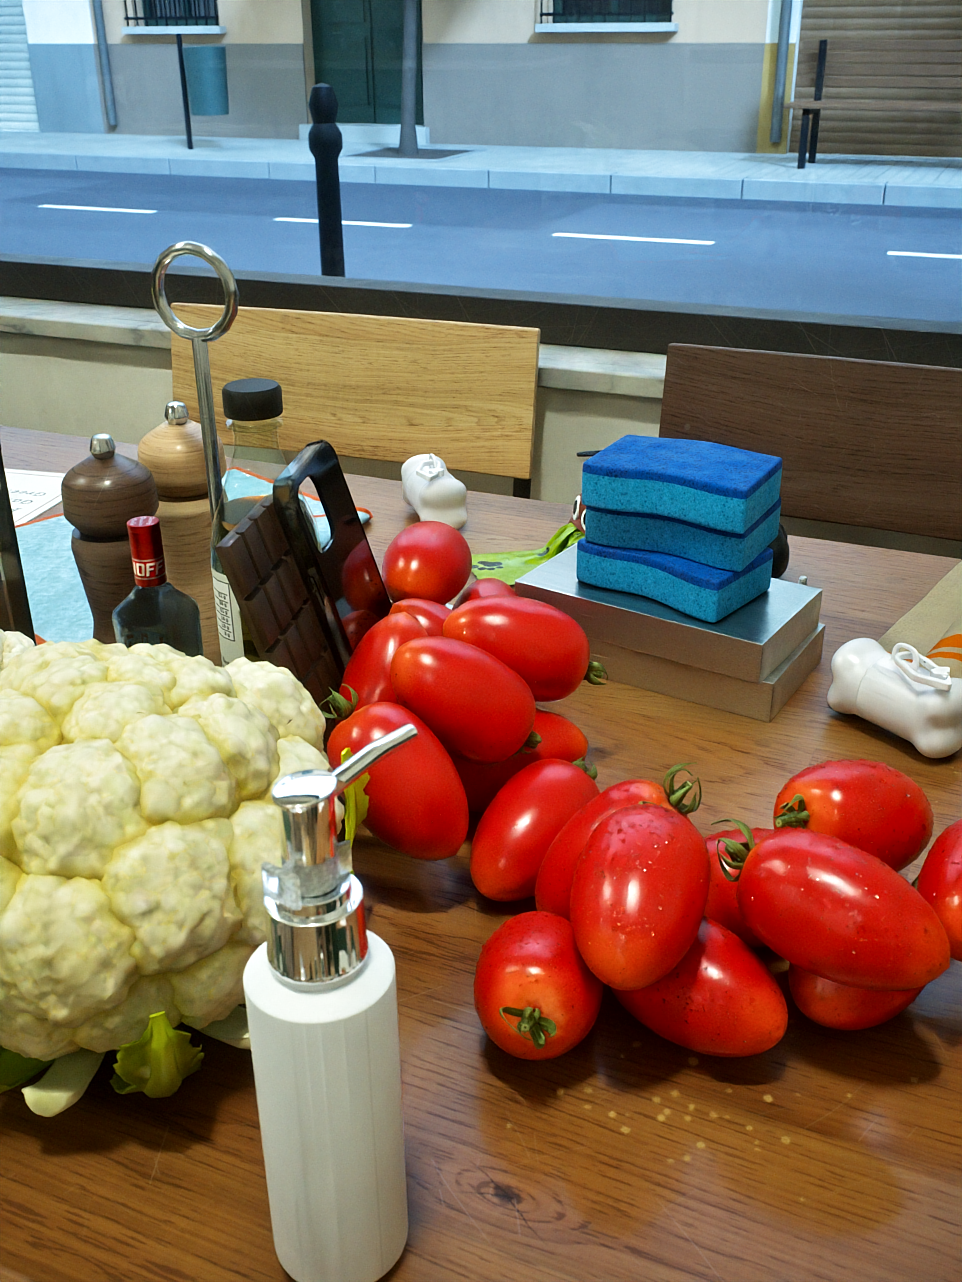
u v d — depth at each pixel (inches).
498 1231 16.80
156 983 17.52
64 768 16.81
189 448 28.14
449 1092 18.97
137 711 17.77
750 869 18.62
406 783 21.44
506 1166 17.75
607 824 18.97
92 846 16.57
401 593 28.15
